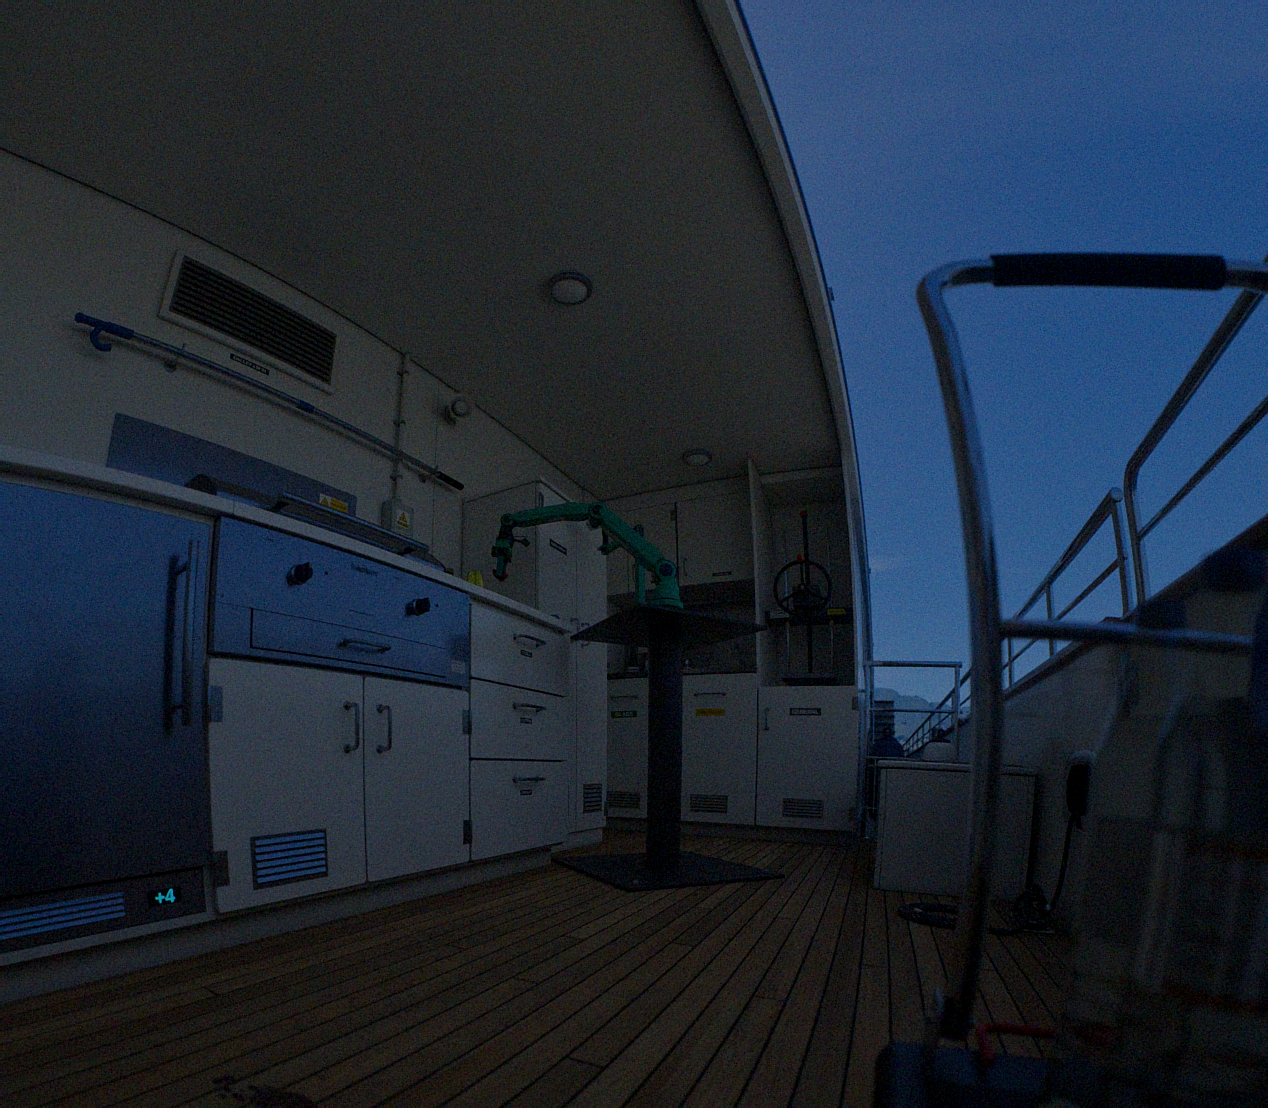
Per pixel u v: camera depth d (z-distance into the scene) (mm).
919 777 1653
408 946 1217
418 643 1464
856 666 2694
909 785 1673
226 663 1026
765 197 1084
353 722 1320
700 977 1026
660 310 1707
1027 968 955
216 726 1025
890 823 1720
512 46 648
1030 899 1253
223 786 1052
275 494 1649
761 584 2985
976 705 350
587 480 3245
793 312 1605
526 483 2255
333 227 1236
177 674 939
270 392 1490
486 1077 684
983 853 355
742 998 920
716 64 658
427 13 545
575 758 2659
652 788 2102
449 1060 725
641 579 2228
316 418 1723
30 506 655
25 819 734
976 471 315
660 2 512
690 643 2213
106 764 846
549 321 1808
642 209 1208
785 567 2786
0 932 719
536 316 1778
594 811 2858
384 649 1348
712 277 1491
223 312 1300
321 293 1550
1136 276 211
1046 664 1312
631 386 2244
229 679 1037
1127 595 857
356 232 1274
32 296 836
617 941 1259
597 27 591
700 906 1576
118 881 901
